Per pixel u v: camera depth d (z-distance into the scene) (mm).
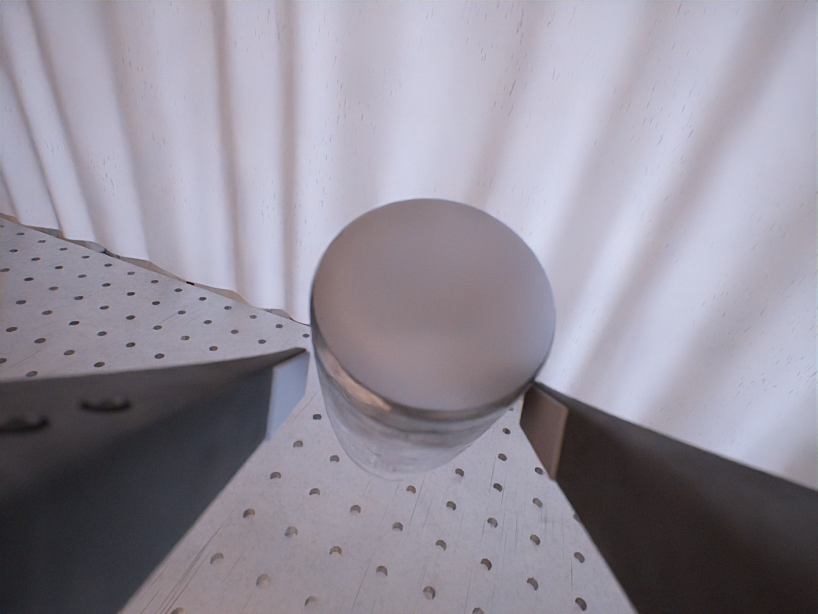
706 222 486
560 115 474
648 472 60
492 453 574
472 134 522
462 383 88
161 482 51
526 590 433
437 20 471
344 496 481
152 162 673
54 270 728
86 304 671
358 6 483
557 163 503
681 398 607
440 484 518
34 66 664
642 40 429
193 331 665
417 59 491
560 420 91
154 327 660
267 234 677
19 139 748
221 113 608
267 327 708
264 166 620
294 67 532
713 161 457
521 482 543
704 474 55
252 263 706
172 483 53
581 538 493
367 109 532
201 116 620
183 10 552
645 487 60
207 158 651
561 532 495
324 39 512
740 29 406
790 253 476
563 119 476
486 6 455
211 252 738
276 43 534
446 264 102
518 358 92
